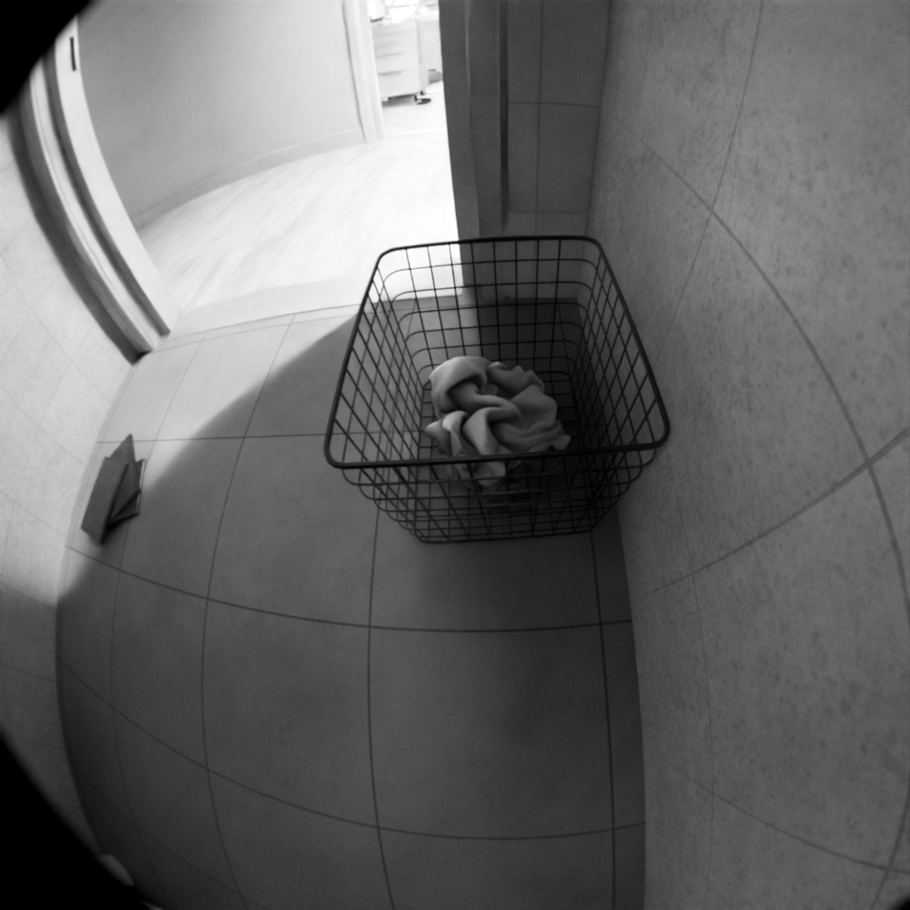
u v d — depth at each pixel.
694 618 0.270
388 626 0.428
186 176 1.355
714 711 0.211
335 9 0.833
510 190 0.554
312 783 0.290
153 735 0.252
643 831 0.271
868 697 0.084
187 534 0.466
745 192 0.174
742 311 0.204
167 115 0.937
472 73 0.371
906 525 0.089
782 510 0.173
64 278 0.367
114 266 0.503
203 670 0.350
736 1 0.097
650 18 0.202
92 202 0.338
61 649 0.251
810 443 0.151
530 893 0.215
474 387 0.496
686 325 0.286
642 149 0.315
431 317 0.729
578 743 0.352
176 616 0.387
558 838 0.273
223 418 0.595
